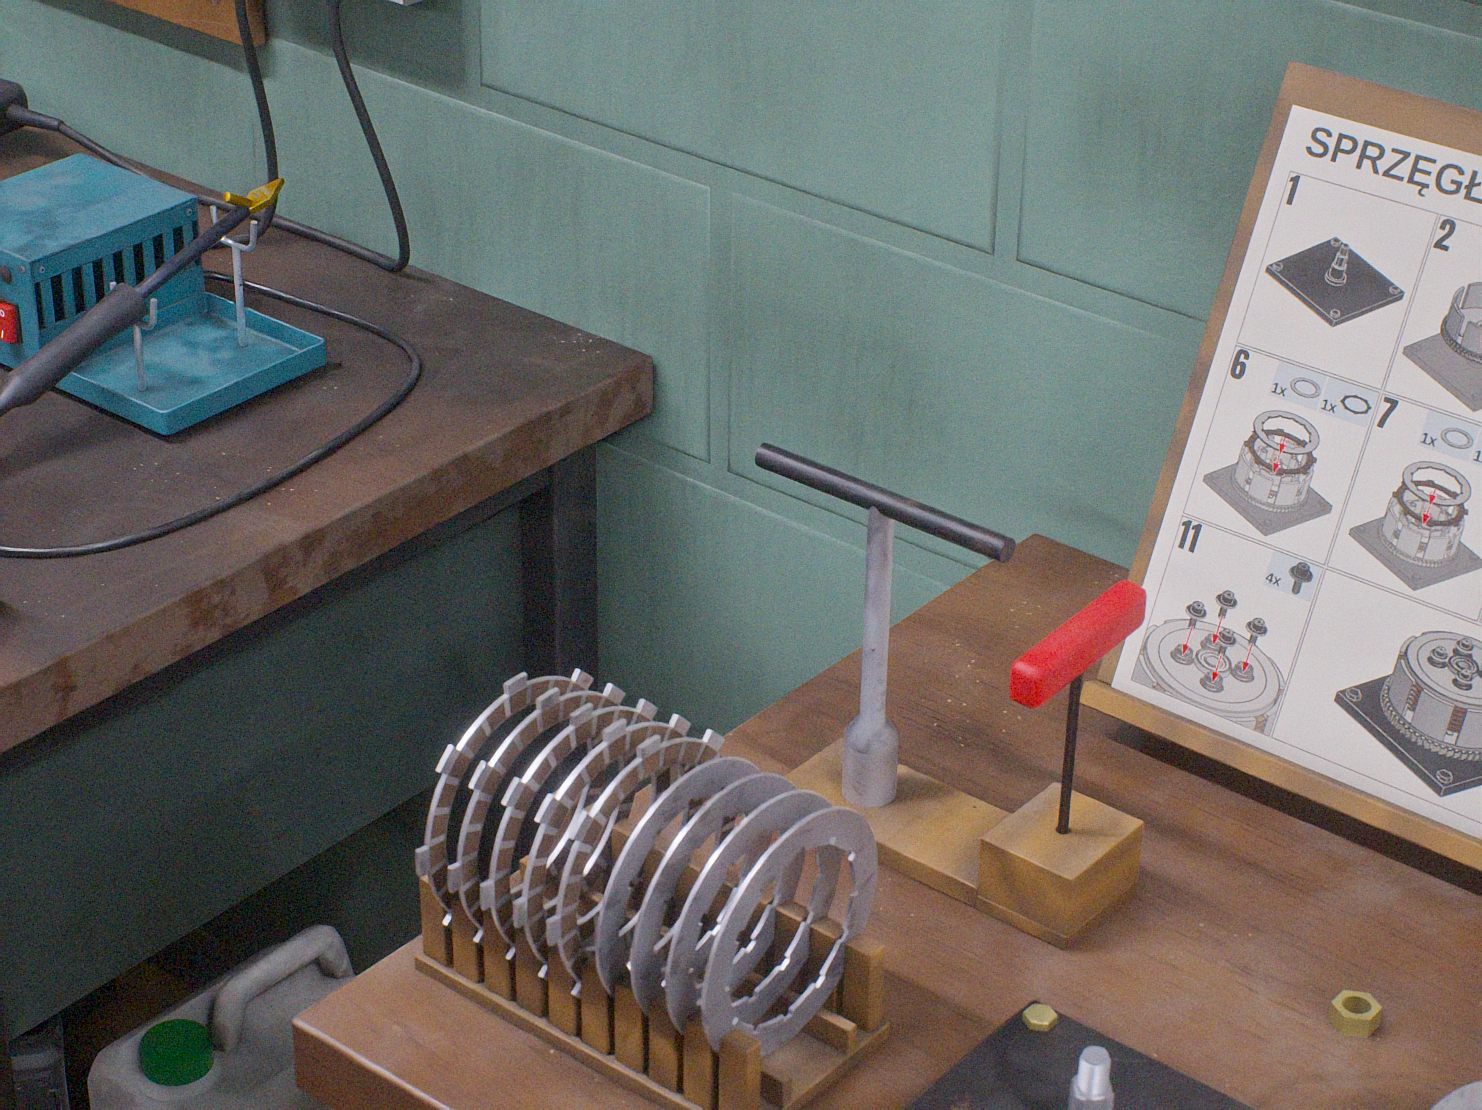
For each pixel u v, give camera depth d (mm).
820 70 1657
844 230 1692
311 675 1763
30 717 1508
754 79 1691
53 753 1614
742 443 1810
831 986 1267
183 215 1811
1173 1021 1297
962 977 1322
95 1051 2355
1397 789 1396
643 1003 1223
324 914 2308
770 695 1881
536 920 1245
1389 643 1399
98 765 1645
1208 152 1511
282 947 2018
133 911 1707
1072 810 1367
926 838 1394
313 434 1726
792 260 1726
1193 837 1419
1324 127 1421
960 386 1680
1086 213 1576
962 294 1653
